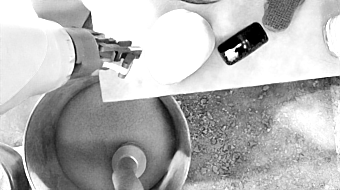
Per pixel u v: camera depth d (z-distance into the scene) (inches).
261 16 40.32
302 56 40.45
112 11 40.00
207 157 70.45
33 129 59.03
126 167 52.56
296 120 70.71
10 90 22.96
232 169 70.56
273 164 70.70
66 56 25.91
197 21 36.35
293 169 70.78
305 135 70.77
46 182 61.06
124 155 61.87
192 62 36.50
